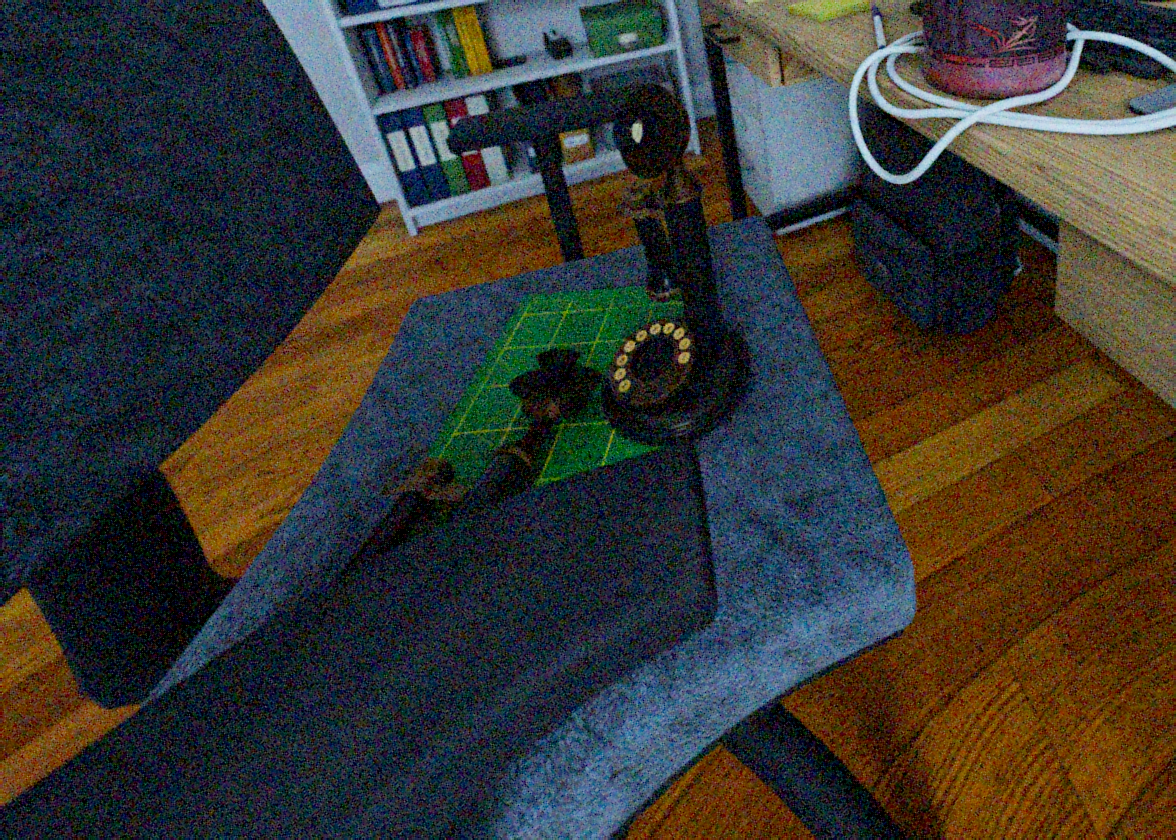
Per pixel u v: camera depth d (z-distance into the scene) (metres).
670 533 0.262
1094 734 0.730
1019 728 0.728
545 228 1.763
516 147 2.140
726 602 0.406
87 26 0.456
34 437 0.389
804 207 1.466
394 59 1.788
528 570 0.258
